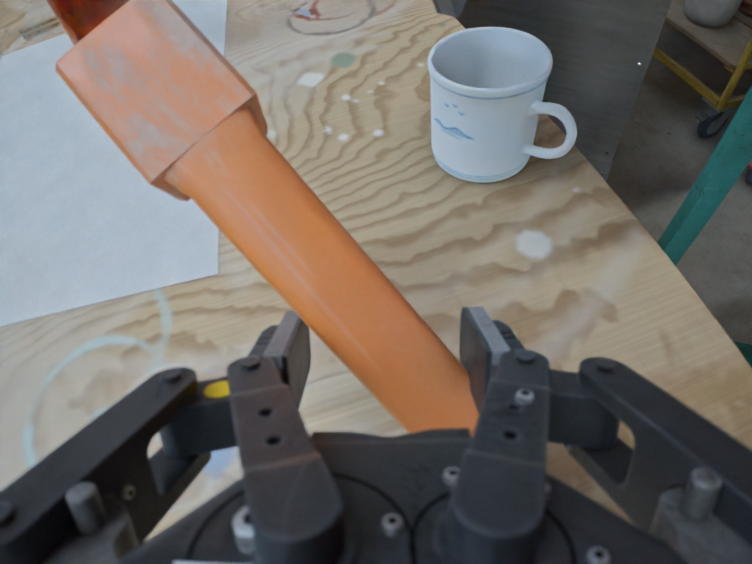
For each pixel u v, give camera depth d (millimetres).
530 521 51
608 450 101
